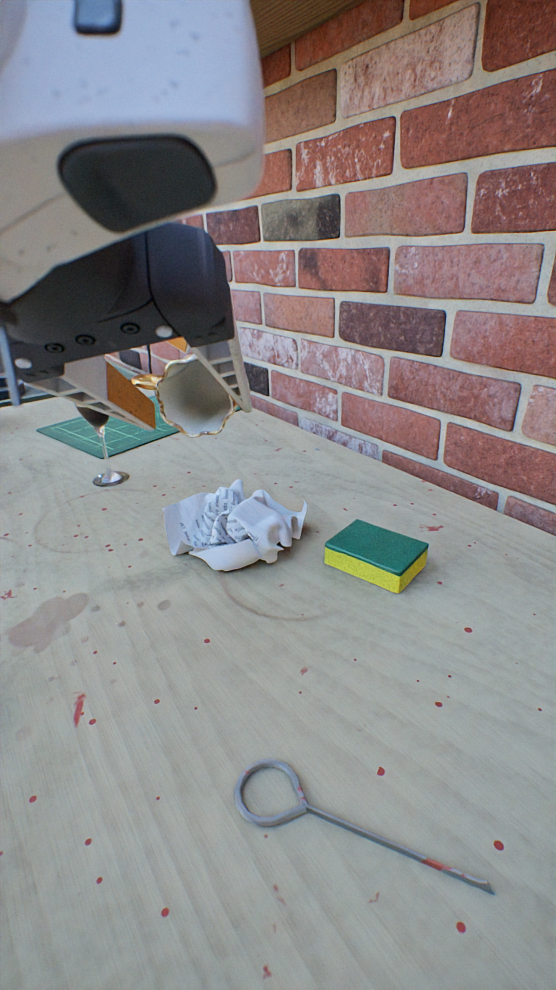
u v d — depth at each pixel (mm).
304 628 394
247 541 446
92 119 95
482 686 336
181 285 177
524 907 225
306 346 843
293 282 823
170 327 186
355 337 739
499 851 246
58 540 529
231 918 226
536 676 342
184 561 485
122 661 370
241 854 249
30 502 613
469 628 386
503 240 520
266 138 771
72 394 252
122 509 587
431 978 204
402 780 280
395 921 222
